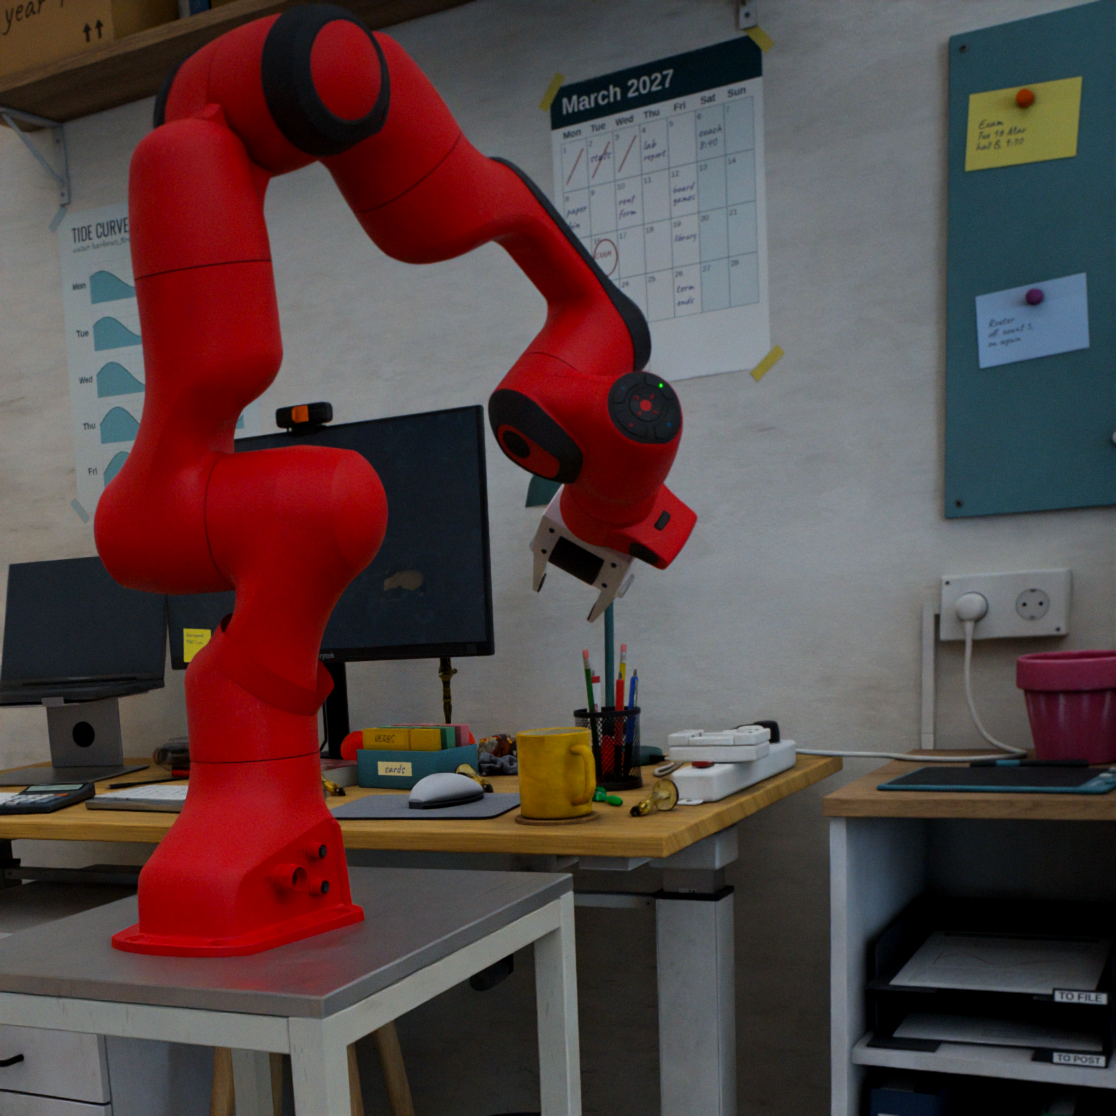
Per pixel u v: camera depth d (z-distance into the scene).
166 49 2.403
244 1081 1.697
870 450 2.134
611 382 1.430
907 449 2.109
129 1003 1.195
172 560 1.306
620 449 1.432
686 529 1.561
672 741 1.891
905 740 2.186
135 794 2.160
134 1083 2.240
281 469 1.252
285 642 1.292
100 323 2.770
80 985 1.212
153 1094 2.278
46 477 2.906
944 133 2.011
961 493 2.074
